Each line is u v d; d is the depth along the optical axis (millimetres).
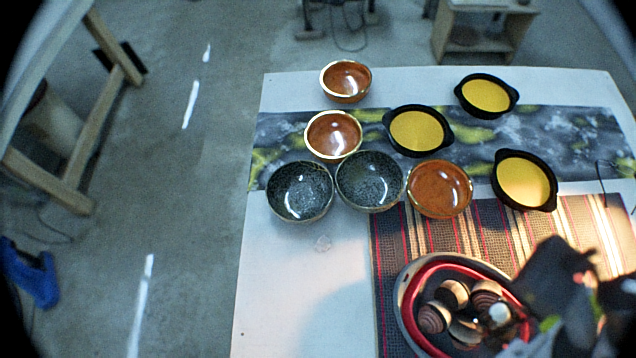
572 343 274
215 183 1684
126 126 1937
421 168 714
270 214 713
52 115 1450
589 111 808
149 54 2293
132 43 2394
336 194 728
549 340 300
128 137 1890
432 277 610
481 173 731
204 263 1471
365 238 673
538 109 818
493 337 375
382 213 695
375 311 597
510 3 1660
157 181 1714
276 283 637
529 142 767
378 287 619
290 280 638
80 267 1485
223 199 1634
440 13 1886
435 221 679
